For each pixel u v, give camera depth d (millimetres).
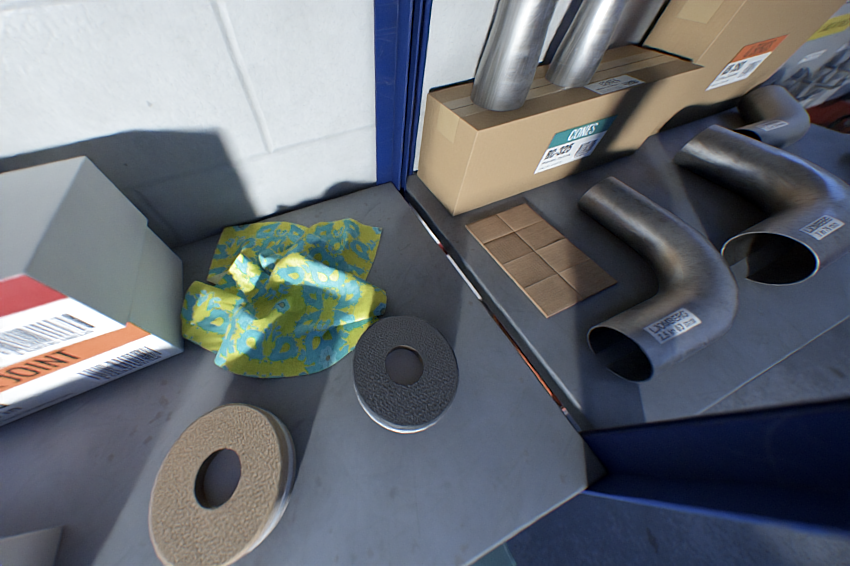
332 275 371
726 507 155
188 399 318
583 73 402
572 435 280
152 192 400
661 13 516
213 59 317
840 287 364
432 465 270
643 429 217
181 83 322
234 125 376
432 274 407
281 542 243
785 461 146
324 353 342
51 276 212
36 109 291
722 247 389
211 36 302
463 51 423
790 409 147
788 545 1184
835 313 343
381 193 526
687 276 330
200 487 242
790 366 1610
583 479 259
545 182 514
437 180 486
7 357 246
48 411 317
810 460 137
